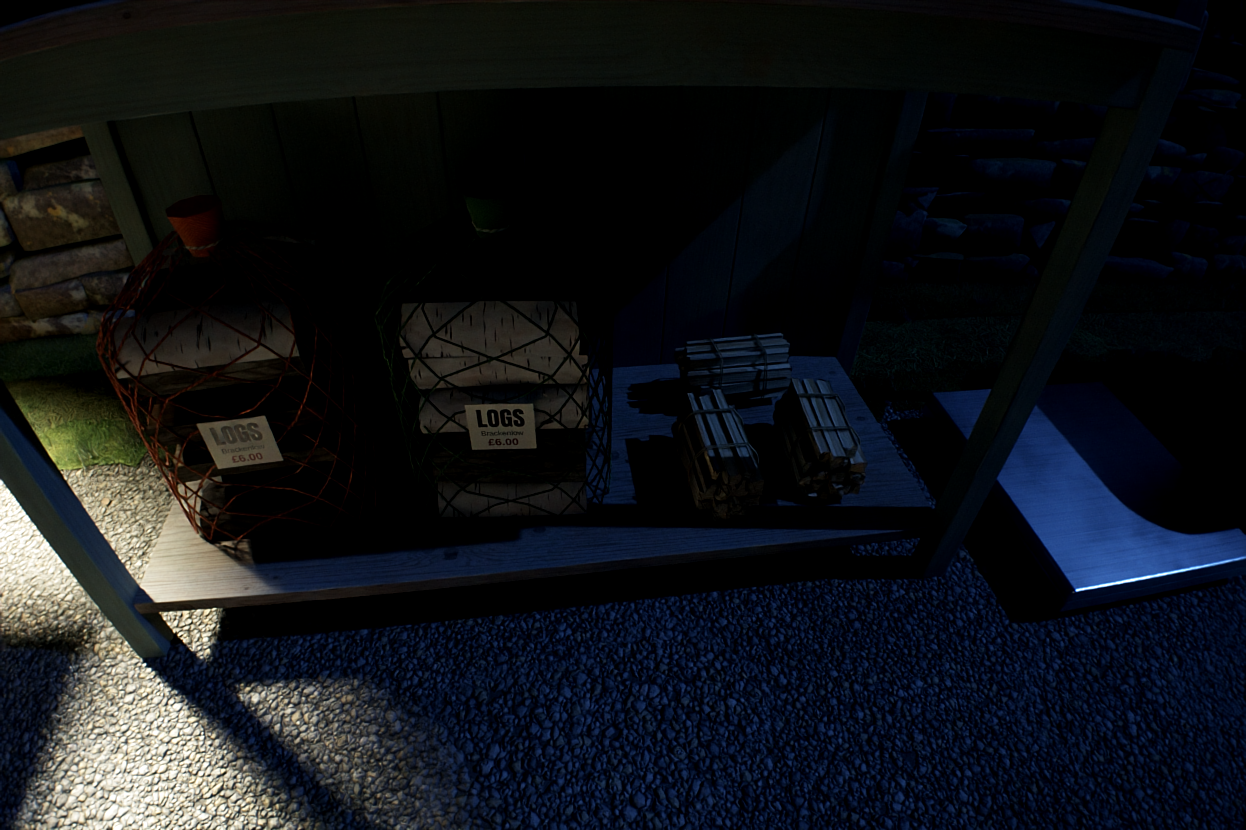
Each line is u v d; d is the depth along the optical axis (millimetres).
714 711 957
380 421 1089
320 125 970
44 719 888
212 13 442
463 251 822
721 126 1065
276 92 514
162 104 502
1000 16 522
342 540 1006
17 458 699
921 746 921
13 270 1518
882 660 1022
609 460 1046
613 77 549
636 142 1063
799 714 956
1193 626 1065
